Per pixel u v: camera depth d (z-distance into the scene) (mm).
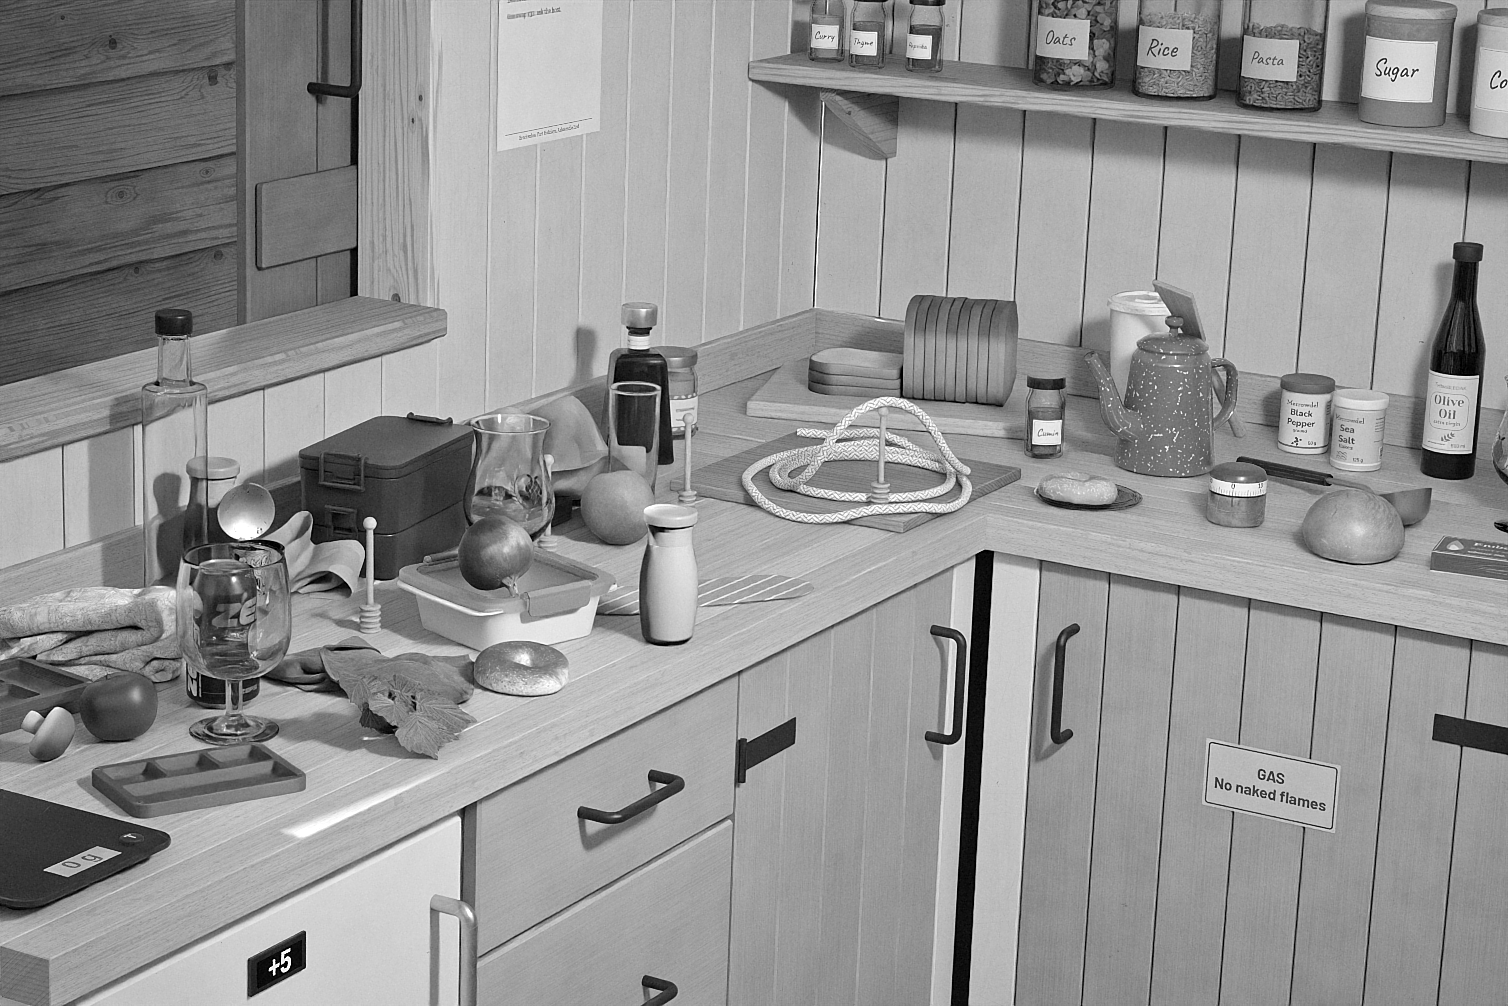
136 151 4306
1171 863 3577
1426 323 3914
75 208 4228
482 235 3631
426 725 2765
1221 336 4050
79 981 2355
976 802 4362
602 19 3773
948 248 4218
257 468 3346
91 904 2421
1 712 2768
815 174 4276
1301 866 3508
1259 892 3532
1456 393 3768
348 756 2751
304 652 3012
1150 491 3699
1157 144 4039
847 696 3399
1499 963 3411
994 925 3706
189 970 2498
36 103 4136
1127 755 3577
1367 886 3467
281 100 3459
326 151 3541
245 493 3126
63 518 3106
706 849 3185
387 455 3249
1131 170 4063
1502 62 3637
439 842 2772
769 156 4162
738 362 4145
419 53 3496
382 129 3541
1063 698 3602
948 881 3695
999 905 3697
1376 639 3404
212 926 2481
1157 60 3844
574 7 3716
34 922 2385
